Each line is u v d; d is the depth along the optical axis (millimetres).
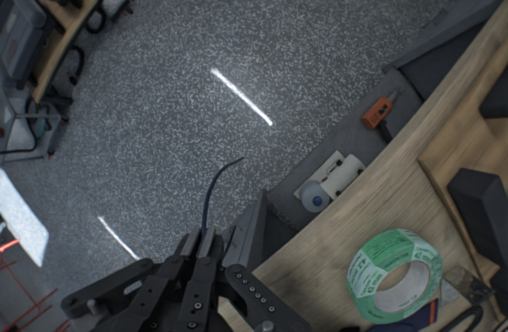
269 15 967
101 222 1302
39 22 583
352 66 987
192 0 971
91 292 81
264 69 1032
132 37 1037
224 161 1143
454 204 199
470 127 179
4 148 768
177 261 114
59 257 1450
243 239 635
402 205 220
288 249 256
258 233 618
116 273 97
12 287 1779
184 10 987
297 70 1020
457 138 184
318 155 979
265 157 1121
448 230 220
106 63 1079
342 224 230
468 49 192
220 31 1005
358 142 950
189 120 1115
